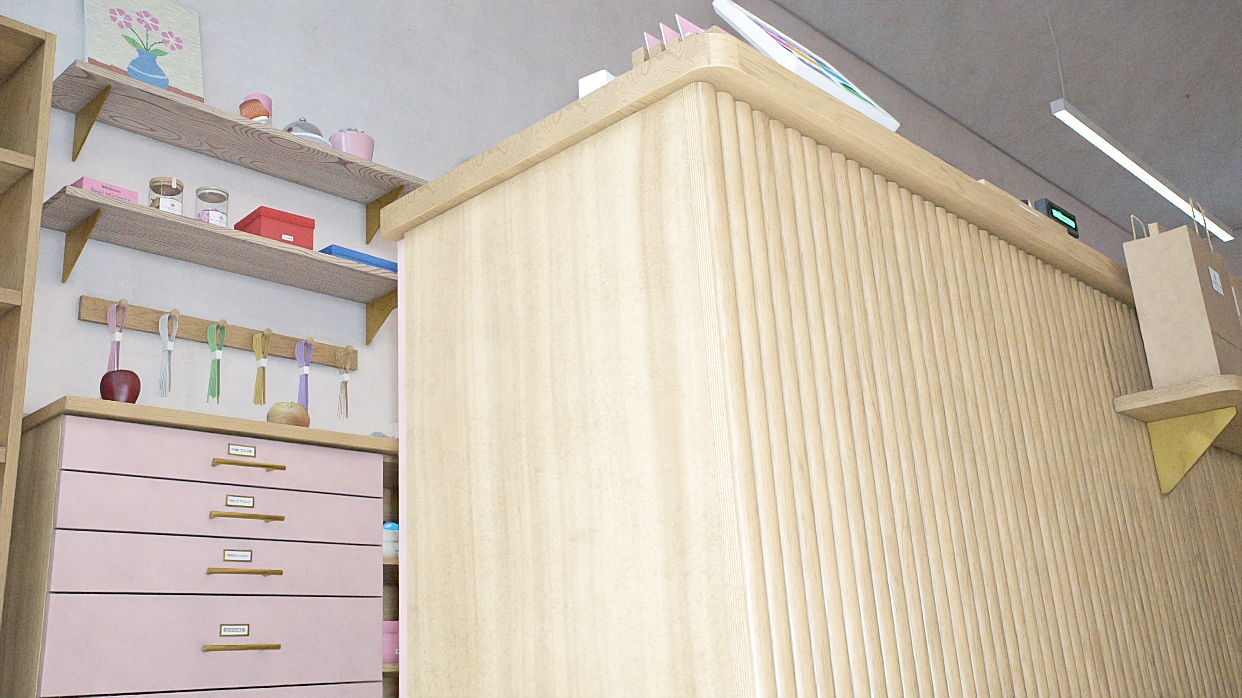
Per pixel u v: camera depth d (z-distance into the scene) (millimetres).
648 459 1168
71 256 2708
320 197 3340
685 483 1128
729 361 1122
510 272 1377
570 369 1273
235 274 3070
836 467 1213
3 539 2166
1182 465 1922
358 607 2629
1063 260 1825
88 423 2286
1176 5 6003
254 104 2999
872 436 1291
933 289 1497
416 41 3792
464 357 1410
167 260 2936
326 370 3204
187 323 2912
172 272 2938
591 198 1298
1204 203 8597
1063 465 1665
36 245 2349
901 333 1402
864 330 1333
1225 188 8353
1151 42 6337
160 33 3044
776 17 5681
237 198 3134
